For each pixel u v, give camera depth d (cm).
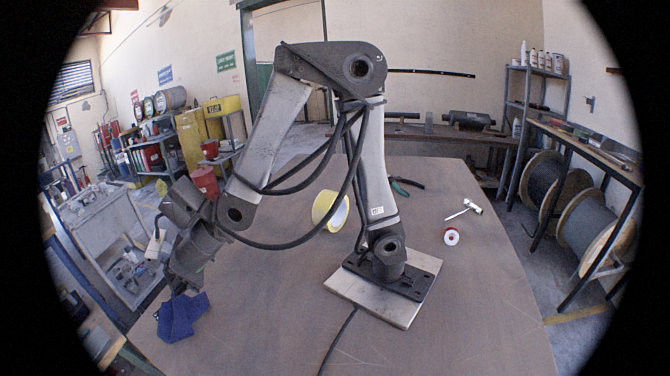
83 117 280.8
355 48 20.8
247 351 29.1
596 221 69.7
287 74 21.2
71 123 249.2
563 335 62.3
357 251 35.7
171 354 25.0
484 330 28.4
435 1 157.8
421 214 62.7
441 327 31.4
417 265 44.1
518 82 171.6
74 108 249.3
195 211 28.6
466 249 47.7
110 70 283.6
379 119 26.0
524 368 19.1
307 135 463.1
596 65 76.9
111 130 275.1
